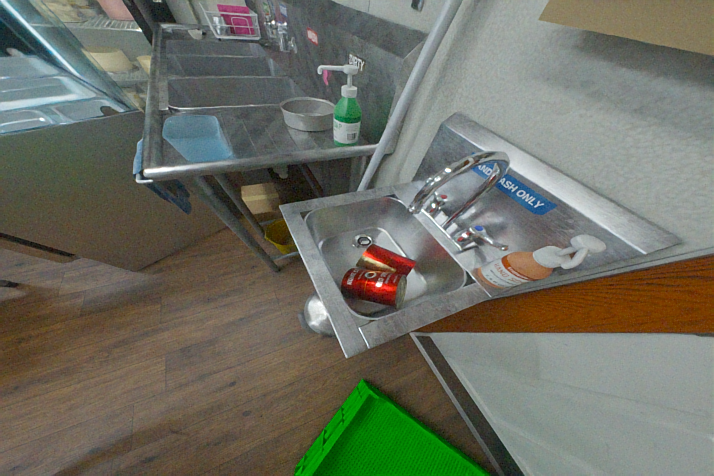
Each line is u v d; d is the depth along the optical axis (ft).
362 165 2.001
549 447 1.690
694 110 0.577
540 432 1.682
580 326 1.019
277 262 4.057
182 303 3.427
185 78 2.384
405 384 3.026
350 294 1.299
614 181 0.762
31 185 2.112
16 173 1.992
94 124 2.115
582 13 0.585
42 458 2.293
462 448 2.662
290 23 2.470
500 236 1.173
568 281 1.024
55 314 3.159
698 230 0.646
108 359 2.883
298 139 1.853
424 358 3.259
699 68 0.549
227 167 1.461
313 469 2.003
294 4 2.217
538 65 0.820
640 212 0.736
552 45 0.766
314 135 1.923
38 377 2.701
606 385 1.079
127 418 2.546
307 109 2.152
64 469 2.261
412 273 1.648
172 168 1.357
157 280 3.622
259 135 1.833
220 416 2.634
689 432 0.877
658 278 0.728
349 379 3.000
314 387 2.905
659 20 0.492
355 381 2.992
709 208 0.615
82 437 2.416
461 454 2.453
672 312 0.731
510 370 1.686
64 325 3.082
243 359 3.030
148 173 1.320
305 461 2.302
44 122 2.206
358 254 1.711
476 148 1.094
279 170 1.731
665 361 0.843
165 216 3.332
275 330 3.307
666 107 0.613
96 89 2.501
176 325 3.220
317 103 2.097
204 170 1.421
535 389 1.548
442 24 0.920
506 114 0.985
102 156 2.324
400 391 2.969
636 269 0.792
